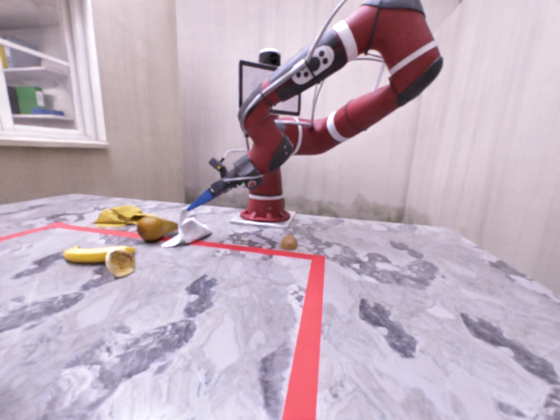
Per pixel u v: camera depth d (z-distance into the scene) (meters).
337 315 0.414
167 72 2.535
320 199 3.873
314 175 3.815
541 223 1.353
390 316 0.416
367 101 0.664
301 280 0.523
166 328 0.370
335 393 0.279
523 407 0.271
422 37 0.517
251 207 0.935
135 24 2.082
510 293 0.502
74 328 0.363
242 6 3.533
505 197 1.635
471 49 2.185
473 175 2.005
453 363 0.326
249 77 0.817
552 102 1.347
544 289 0.522
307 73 0.579
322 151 0.894
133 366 0.304
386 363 0.322
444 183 2.474
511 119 1.638
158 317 0.393
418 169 3.190
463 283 0.535
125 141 2.077
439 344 0.358
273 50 0.822
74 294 0.446
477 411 0.265
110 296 0.444
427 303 0.457
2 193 1.307
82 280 0.493
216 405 0.261
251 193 0.929
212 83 3.861
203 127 4.046
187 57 3.861
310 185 3.861
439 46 2.857
